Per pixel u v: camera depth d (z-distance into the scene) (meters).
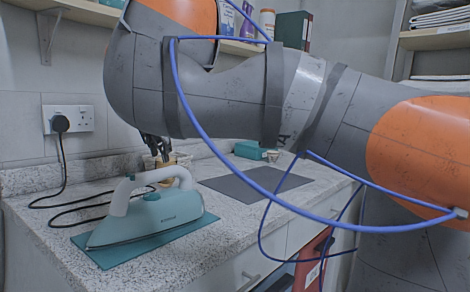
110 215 0.603
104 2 0.815
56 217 0.718
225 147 1.515
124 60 0.349
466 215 0.291
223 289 0.684
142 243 0.623
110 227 0.597
